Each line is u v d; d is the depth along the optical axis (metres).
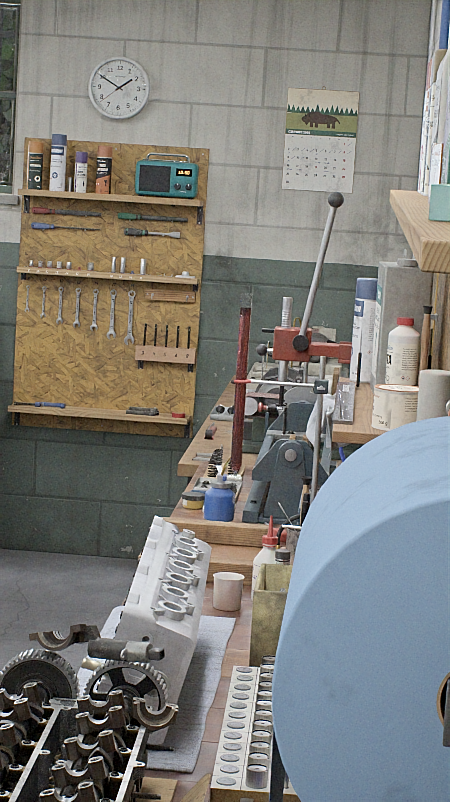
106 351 7.561
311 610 0.784
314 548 0.849
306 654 0.787
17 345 7.589
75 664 6.097
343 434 3.352
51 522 7.701
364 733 0.790
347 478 0.944
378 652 0.784
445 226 1.334
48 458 7.664
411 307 3.816
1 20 7.672
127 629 2.644
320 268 4.290
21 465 7.678
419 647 0.782
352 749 0.791
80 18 7.397
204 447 5.635
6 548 7.736
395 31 7.298
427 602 0.779
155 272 7.497
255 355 7.529
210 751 2.705
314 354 4.344
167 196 7.360
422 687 0.785
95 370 7.576
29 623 6.576
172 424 7.580
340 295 7.465
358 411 3.630
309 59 7.344
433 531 0.775
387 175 7.383
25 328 7.576
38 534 7.714
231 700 2.820
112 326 7.533
